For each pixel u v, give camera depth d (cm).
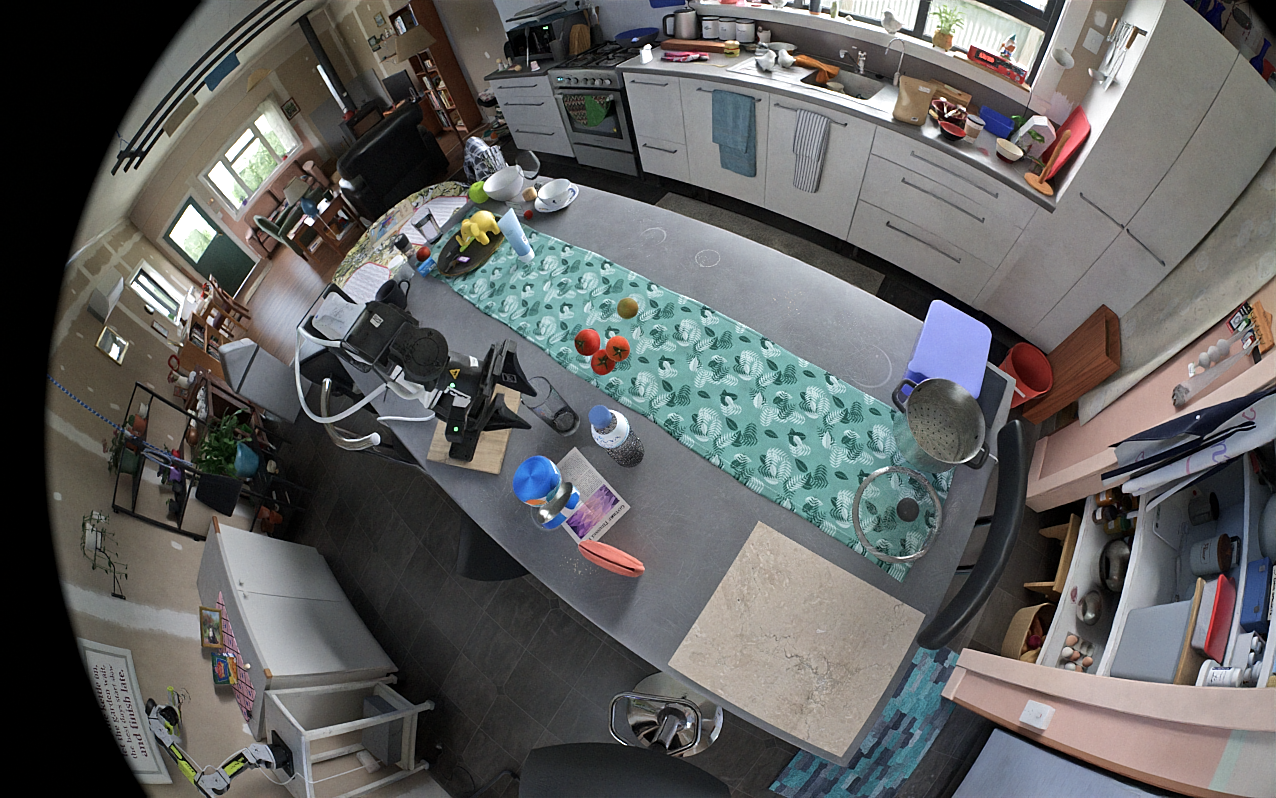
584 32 164.7
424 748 123.9
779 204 195.2
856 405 80.5
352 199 222.0
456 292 96.8
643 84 154.2
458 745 126.6
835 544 71.2
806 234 217.6
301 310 233.8
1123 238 94.4
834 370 83.4
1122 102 54.4
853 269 206.6
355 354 37.6
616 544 72.4
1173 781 21.8
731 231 218.7
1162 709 37.1
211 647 51.9
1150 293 100.7
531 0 156.5
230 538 86.2
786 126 148.8
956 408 69.0
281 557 116.3
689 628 66.9
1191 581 75.4
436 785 115.3
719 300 90.6
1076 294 131.5
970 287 168.4
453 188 142.3
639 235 99.6
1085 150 82.9
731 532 72.7
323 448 181.6
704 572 70.4
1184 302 75.9
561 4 149.8
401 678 133.2
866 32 120.3
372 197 221.3
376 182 213.9
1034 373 165.7
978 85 116.5
